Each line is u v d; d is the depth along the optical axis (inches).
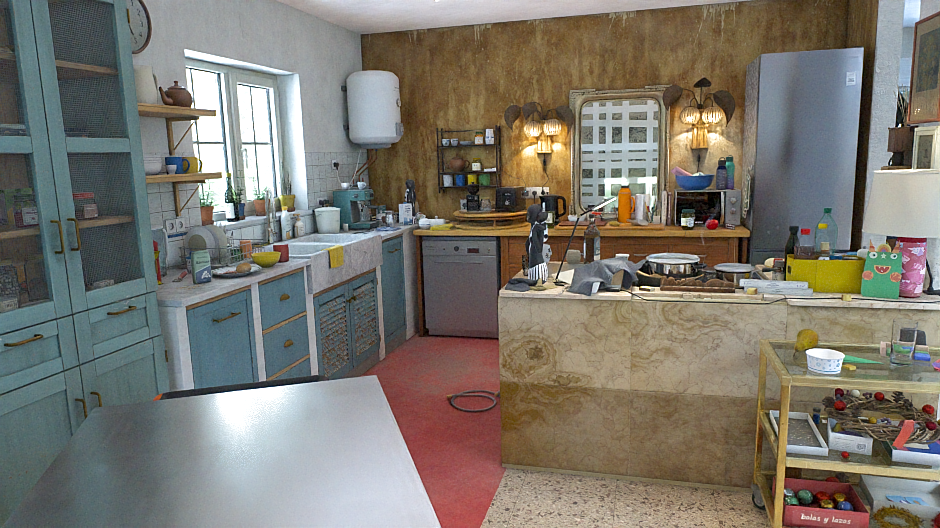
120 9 90.58
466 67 210.72
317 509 42.99
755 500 101.70
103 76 88.62
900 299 97.39
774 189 167.68
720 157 183.96
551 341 111.22
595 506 103.92
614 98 198.88
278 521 41.69
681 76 193.65
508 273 193.53
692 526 97.52
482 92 210.70
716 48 189.77
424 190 221.89
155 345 98.30
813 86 161.21
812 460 83.15
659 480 110.45
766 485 97.37
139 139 94.47
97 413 60.92
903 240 97.30
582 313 108.91
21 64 76.38
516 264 192.70
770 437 90.17
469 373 169.50
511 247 192.22
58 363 82.01
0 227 83.43
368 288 172.87
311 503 43.77
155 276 98.06
